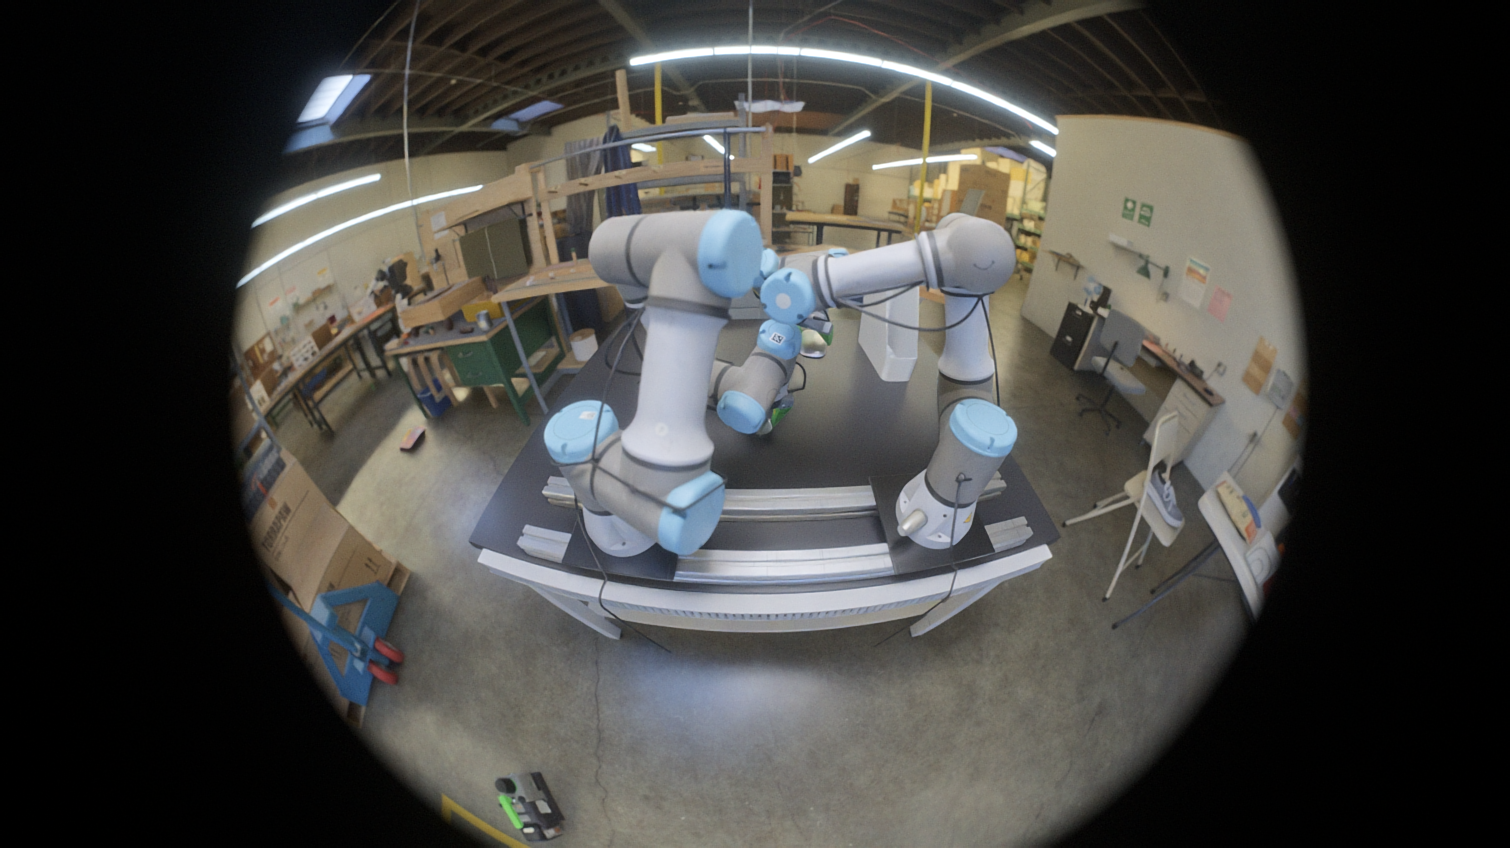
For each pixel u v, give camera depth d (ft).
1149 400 5.597
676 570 1.256
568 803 0.864
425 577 2.551
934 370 2.942
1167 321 4.654
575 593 1.228
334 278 7.742
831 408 2.447
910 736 1.808
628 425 2.249
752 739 1.945
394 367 8.177
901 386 2.703
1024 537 1.291
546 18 6.412
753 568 1.285
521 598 2.893
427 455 4.632
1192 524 2.471
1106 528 3.376
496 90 11.368
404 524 3.122
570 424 1.032
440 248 5.115
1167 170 2.952
